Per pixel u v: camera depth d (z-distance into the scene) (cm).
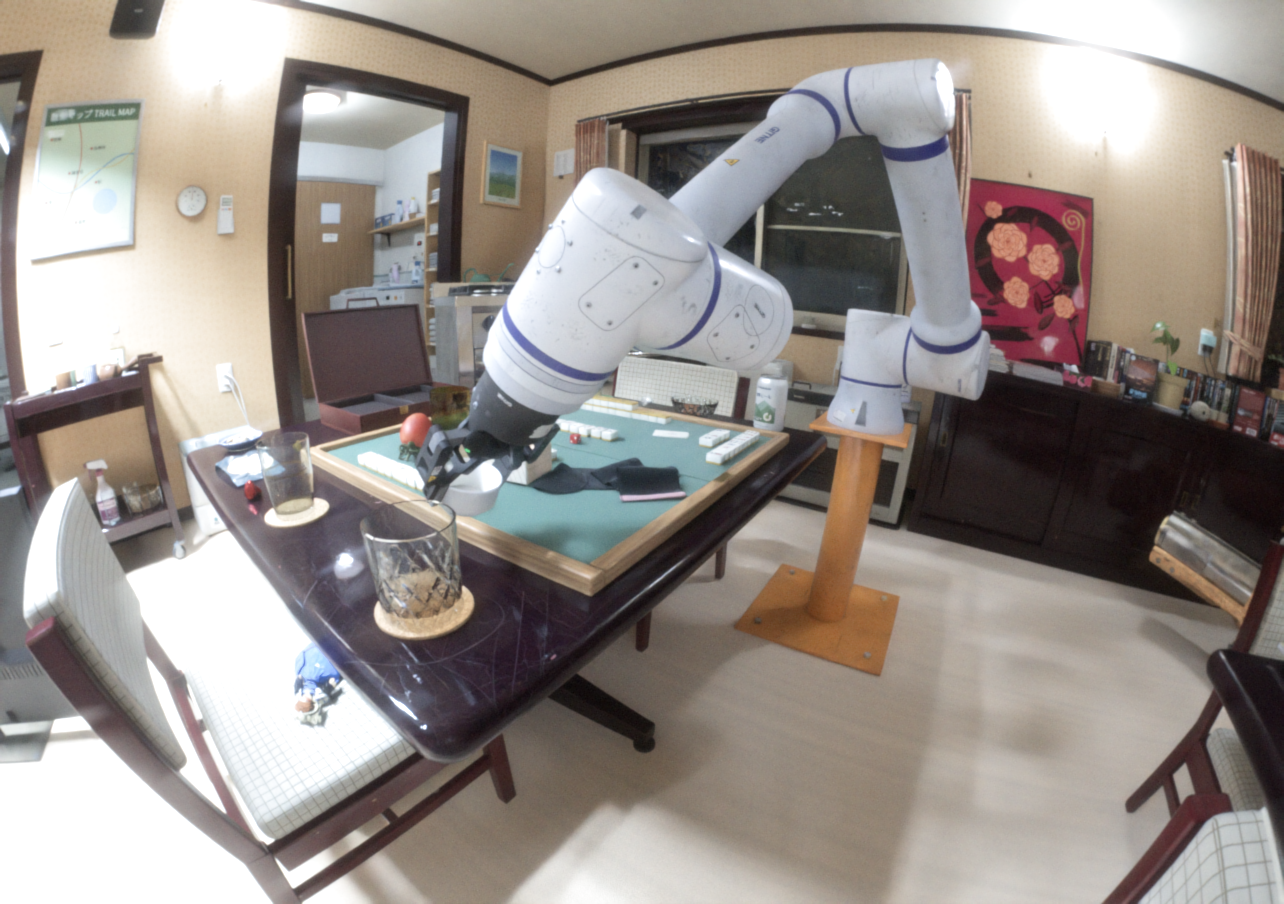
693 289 33.3
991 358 158.1
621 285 29.9
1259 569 72.1
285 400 194.7
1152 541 131.1
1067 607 131.0
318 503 58.9
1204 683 80.0
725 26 193.2
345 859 46.8
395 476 66.0
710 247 35.0
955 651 117.1
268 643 65.6
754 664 117.0
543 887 60.0
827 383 235.7
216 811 31.4
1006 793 70.5
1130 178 125.6
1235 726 20.8
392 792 52.7
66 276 95.2
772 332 41.1
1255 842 6.5
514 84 250.2
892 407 109.2
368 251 406.8
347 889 52.0
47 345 94.8
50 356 96.9
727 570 161.3
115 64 77.3
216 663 58.3
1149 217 125.9
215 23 100.6
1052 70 128.4
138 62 85.4
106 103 81.8
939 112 51.7
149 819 47.7
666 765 87.0
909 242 76.5
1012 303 171.8
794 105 59.4
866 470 116.7
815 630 128.2
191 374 153.5
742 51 205.4
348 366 104.7
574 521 57.4
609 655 119.1
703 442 87.8
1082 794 64.0
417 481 62.9
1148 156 116.2
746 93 203.0
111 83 80.1
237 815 39.8
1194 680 82.7
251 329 173.0
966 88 155.5
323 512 56.5
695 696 106.2
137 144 101.2
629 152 263.4
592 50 228.1
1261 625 38.0
